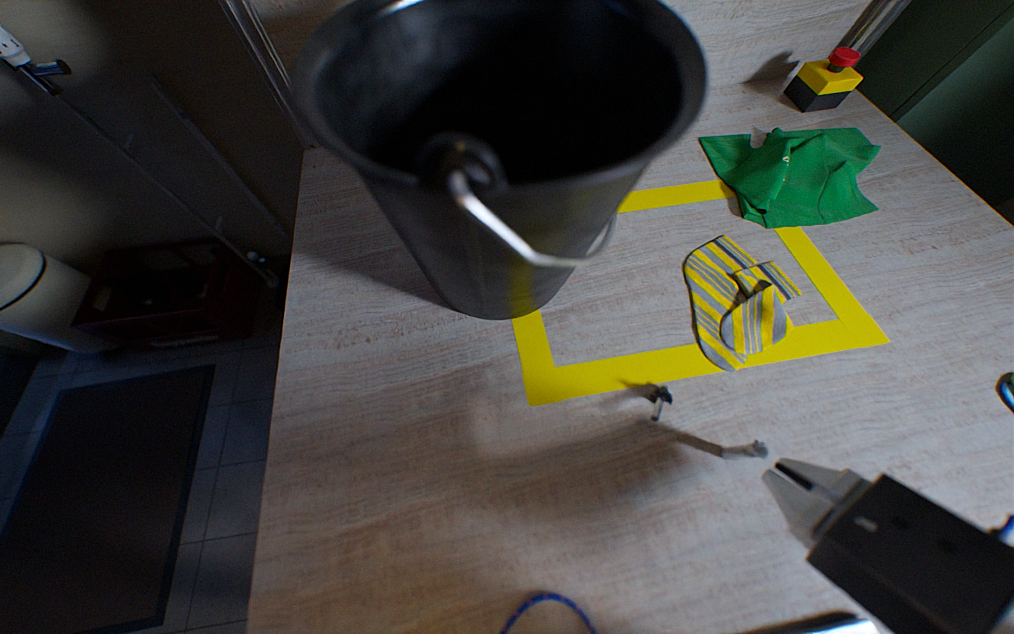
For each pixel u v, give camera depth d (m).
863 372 0.401
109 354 1.224
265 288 1.354
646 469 0.359
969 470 0.352
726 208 0.522
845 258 0.475
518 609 0.306
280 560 0.330
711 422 0.380
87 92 0.762
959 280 0.455
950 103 0.691
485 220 0.185
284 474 0.365
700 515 0.339
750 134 0.597
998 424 0.372
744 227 0.505
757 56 0.627
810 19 0.585
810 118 0.615
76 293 1.072
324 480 0.362
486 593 0.315
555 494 0.351
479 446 0.374
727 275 0.459
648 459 0.364
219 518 0.993
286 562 0.329
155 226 1.122
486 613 0.308
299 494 0.356
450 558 0.328
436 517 0.344
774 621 0.302
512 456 0.368
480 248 0.260
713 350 0.415
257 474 1.044
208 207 1.084
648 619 0.304
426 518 0.343
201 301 1.248
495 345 0.428
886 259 0.473
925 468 0.354
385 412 0.393
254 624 0.309
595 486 0.353
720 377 0.403
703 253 0.482
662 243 0.494
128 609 0.896
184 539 0.971
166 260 1.269
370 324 0.445
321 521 0.344
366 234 0.515
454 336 0.434
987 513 0.335
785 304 0.445
